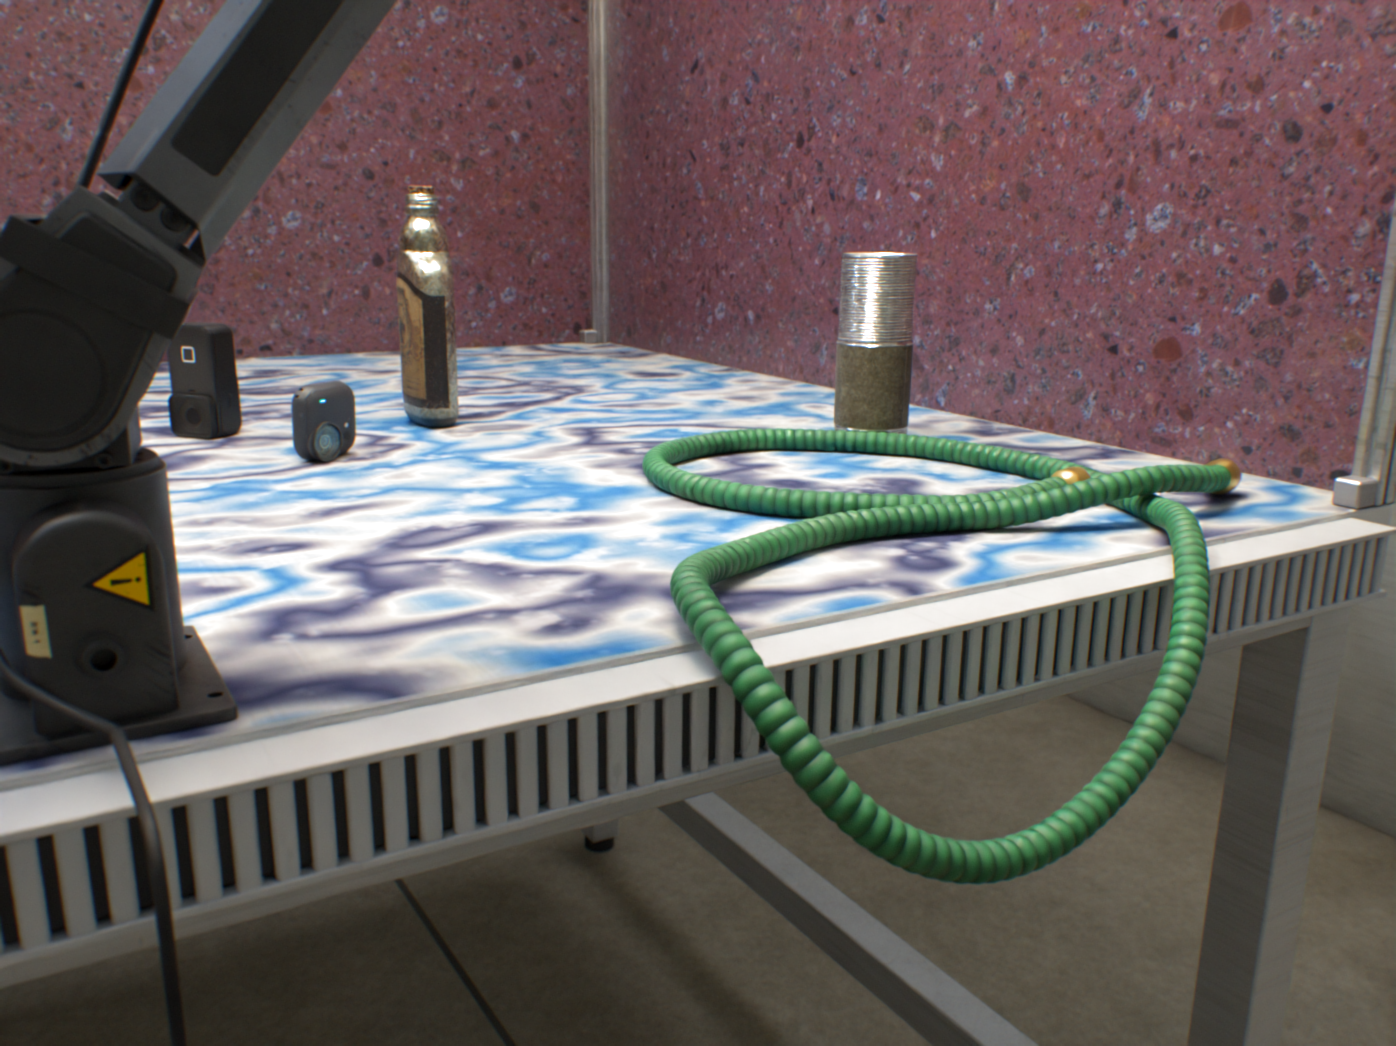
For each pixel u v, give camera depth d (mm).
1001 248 1031
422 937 1630
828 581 587
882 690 524
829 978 1553
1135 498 714
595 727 446
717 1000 1506
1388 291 734
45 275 370
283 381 1266
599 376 1337
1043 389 1010
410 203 969
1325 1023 1477
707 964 1579
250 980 1534
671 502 746
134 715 404
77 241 373
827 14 1194
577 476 818
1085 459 900
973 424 1050
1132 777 523
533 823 440
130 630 397
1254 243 828
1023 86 988
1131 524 706
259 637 499
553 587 572
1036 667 577
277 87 398
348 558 616
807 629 526
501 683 456
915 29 1089
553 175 1618
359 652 483
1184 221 873
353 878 452
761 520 704
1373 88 745
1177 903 1735
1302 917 1703
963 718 613
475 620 523
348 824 404
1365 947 1634
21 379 377
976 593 582
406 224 973
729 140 1373
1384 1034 1458
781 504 705
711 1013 1481
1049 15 955
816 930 1321
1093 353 960
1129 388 934
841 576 595
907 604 559
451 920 1670
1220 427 869
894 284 894
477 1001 1497
